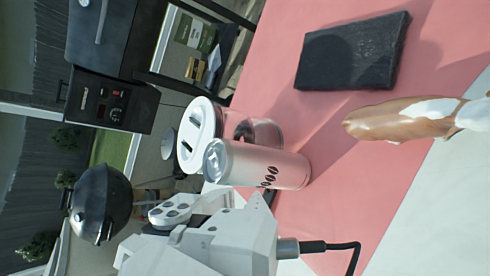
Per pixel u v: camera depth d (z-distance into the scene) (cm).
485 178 23.1
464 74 25.2
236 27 161.4
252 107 51.7
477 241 23.1
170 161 245.0
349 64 33.4
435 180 25.5
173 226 12.8
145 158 230.6
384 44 29.9
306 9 43.7
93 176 165.1
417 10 29.4
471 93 24.6
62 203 169.7
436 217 25.0
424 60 27.9
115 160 506.1
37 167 886.4
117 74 134.5
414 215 26.5
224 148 29.4
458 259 23.7
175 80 190.8
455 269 23.8
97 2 121.9
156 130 226.2
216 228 12.2
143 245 8.7
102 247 192.7
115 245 199.7
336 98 36.3
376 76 30.1
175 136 204.5
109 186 163.7
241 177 29.9
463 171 24.0
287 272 38.6
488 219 22.8
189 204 14.2
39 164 885.7
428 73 27.4
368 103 32.4
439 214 24.9
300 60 40.6
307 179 36.9
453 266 23.9
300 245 13.2
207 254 11.0
